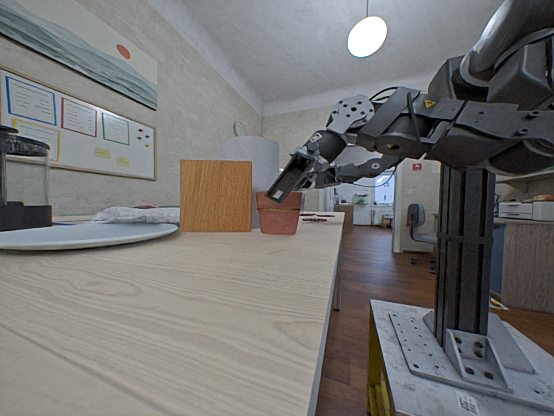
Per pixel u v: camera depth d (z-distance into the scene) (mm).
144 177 1479
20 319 75
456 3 1648
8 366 54
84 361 55
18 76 913
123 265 141
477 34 1944
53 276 119
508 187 2028
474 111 206
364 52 1448
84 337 65
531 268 1234
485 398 303
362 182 6166
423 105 233
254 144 367
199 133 2031
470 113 206
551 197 1273
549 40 208
